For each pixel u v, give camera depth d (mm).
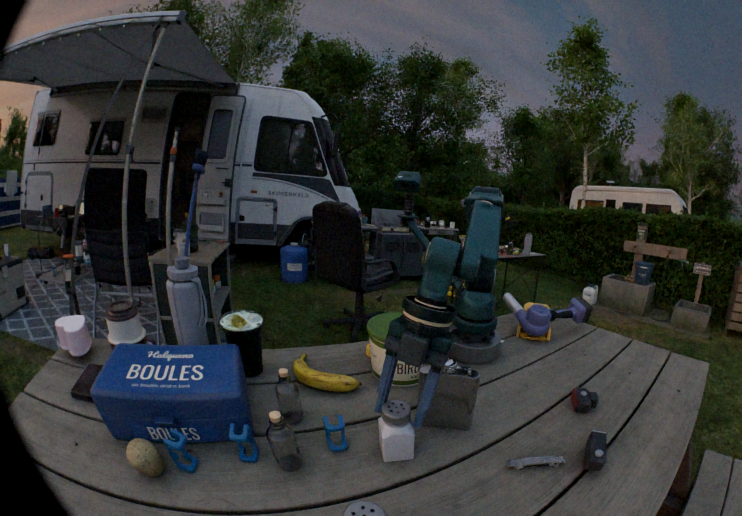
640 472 232
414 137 12398
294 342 1730
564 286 4267
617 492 208
